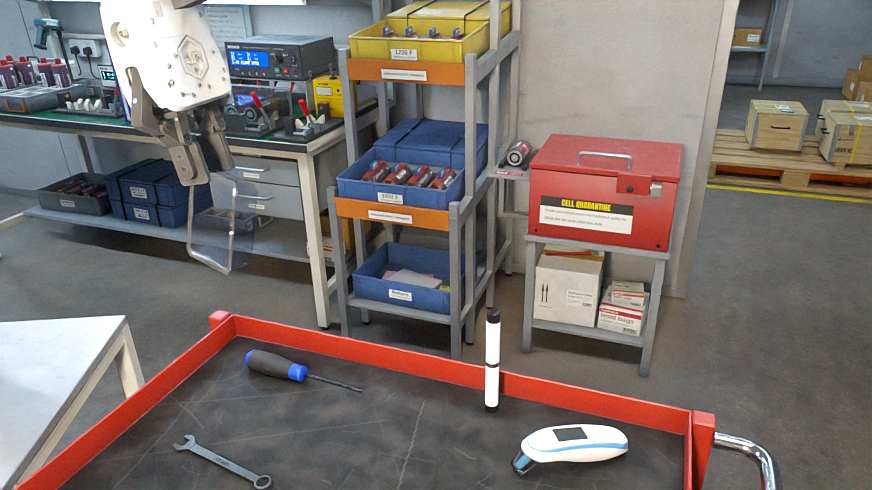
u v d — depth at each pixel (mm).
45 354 1035
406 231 2597
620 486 738
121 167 3556
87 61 3314
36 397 936
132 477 764
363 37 2021
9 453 833
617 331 2231
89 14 3178
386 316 2595
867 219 3404
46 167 3779
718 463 1837
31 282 2918
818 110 5567
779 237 3219
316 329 2516
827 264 2944
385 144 2311
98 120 2458
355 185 2077
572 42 2408
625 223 1994
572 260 2269
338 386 914
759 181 3905
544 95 2531
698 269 2921
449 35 2221
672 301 2665
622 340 2184
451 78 1972
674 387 2152
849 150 3677
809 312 2570
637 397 2108
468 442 807
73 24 3242
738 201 3670
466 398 885
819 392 2117
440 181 2080
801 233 3258
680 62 2304
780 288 2749
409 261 2550
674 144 2173
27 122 2542
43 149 3722
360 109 2492
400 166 2201
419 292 2225
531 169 2031
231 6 2811
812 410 2037
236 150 2282
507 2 2386
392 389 906
